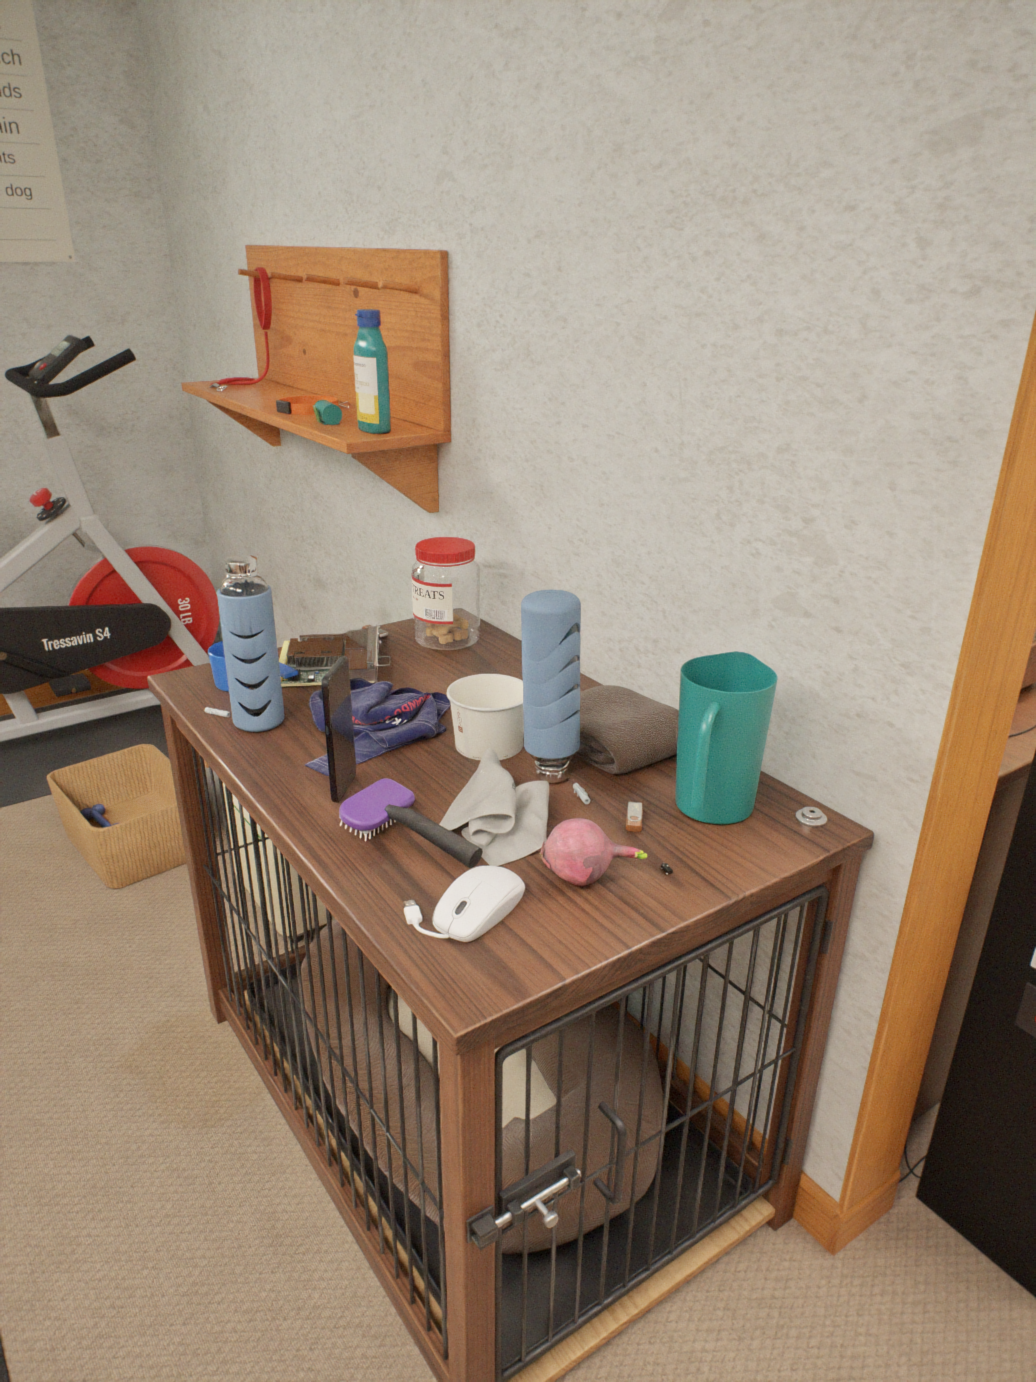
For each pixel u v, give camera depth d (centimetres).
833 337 107.1
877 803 117.3
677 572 136.6
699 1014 112.2
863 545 110.3
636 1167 116.4
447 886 105.5
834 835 115.4
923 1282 138.3
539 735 121.3
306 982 166.9
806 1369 127.4
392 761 130.7
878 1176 140.9
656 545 138.9
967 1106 137.7
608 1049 145.2
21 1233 143.7
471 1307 104.9
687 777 116.4
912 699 109.7
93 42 253.1
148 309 283.0
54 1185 151.0
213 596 291.3
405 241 174.7
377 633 164.8
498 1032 88.8
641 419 135.3
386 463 177.4
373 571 218.4
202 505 311.8
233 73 217.0
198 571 285.9
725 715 110.0
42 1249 141.5
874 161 98.4
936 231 94.9
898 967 119.7
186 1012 185.0
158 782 247.4
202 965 196.9
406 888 105.1
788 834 115.5
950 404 97.8
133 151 266.8
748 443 120.5
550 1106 150.9
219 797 255.3
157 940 203.8
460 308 165.4
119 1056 174.9
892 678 111.3
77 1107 164.5
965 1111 138.2
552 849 103.6
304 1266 139.5
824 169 103.2
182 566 282.6
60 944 202.3
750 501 122.5
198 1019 183.3
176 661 292.7
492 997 90.1
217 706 145.4
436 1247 137.1
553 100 134.7
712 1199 144.4
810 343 109.7
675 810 120.1
